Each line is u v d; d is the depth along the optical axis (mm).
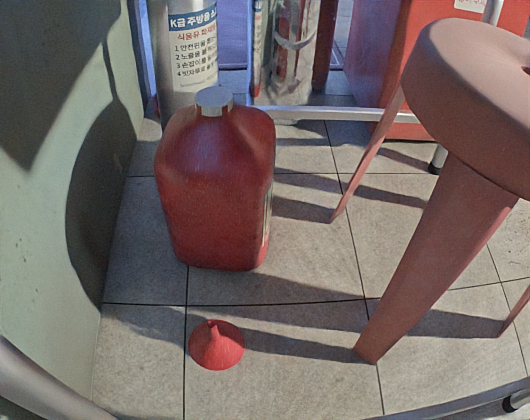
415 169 866
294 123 939
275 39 773
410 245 426
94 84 592
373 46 815
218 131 507
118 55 710
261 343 594
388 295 481
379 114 716
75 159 530
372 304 644
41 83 403
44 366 380
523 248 724
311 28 750
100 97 627
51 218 448
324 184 822
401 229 751
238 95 1021
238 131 514
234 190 515
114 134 719
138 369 550
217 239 601
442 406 367
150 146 881
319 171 846
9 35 310
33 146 397
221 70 1106
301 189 810
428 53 353
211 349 554
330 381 553
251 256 641
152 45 585
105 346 570
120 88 743
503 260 704
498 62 354
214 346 553
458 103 321
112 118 702
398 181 838
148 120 944
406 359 575
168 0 692
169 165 510
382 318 507
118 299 629
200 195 526
